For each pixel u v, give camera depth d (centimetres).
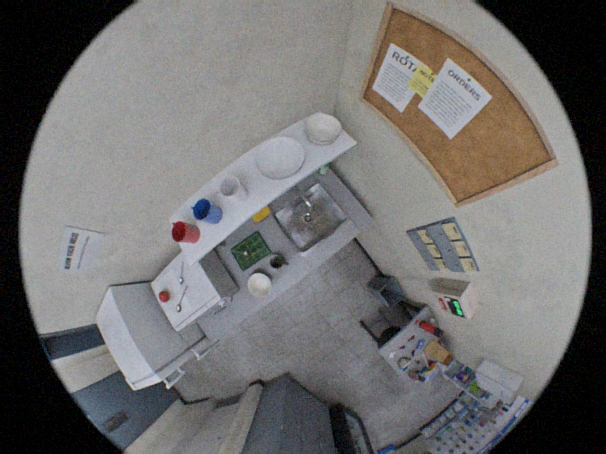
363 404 157.8
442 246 65.3
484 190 31.7
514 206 23.0
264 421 88.9
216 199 61.5
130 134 22.0
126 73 9.0
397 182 73.1
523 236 21.9
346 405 158.5
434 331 89.5
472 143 27.4
